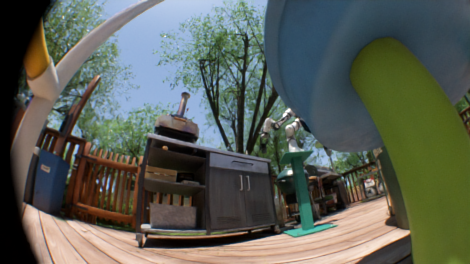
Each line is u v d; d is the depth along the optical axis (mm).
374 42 93
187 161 1285
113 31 99
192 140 1330
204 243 1086
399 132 80
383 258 290
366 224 848
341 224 1189
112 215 960
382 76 89
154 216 842
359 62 110
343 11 81
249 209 1331
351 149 344
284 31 166
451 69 96
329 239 779
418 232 57
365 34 90
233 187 1331
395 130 84
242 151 6187
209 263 564
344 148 329
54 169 408
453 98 160
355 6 72
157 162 1231
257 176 1574
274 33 184
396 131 83
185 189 1187
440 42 69
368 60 100
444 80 120
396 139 85
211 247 942
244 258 657
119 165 1242
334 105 180
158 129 1101
